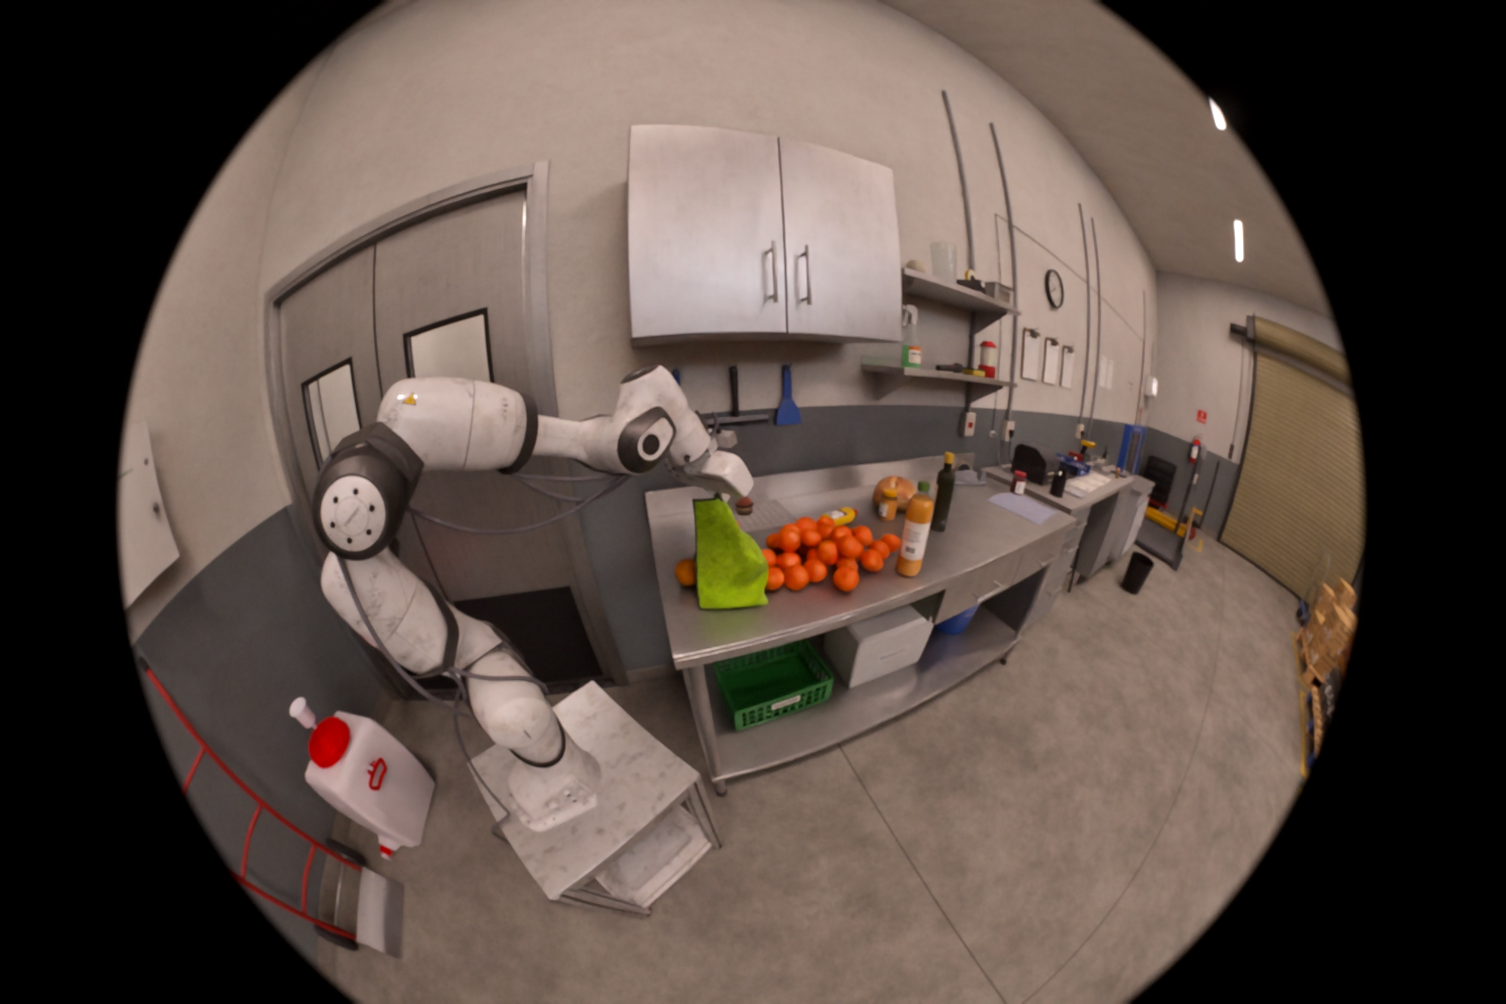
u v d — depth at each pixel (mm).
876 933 498
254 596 410
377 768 573
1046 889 402
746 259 734
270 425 520
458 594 1183
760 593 777
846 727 1136
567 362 984
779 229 717
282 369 503
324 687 700
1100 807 573
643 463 504
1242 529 1381
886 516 1152
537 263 806
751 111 732
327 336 585
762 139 584
